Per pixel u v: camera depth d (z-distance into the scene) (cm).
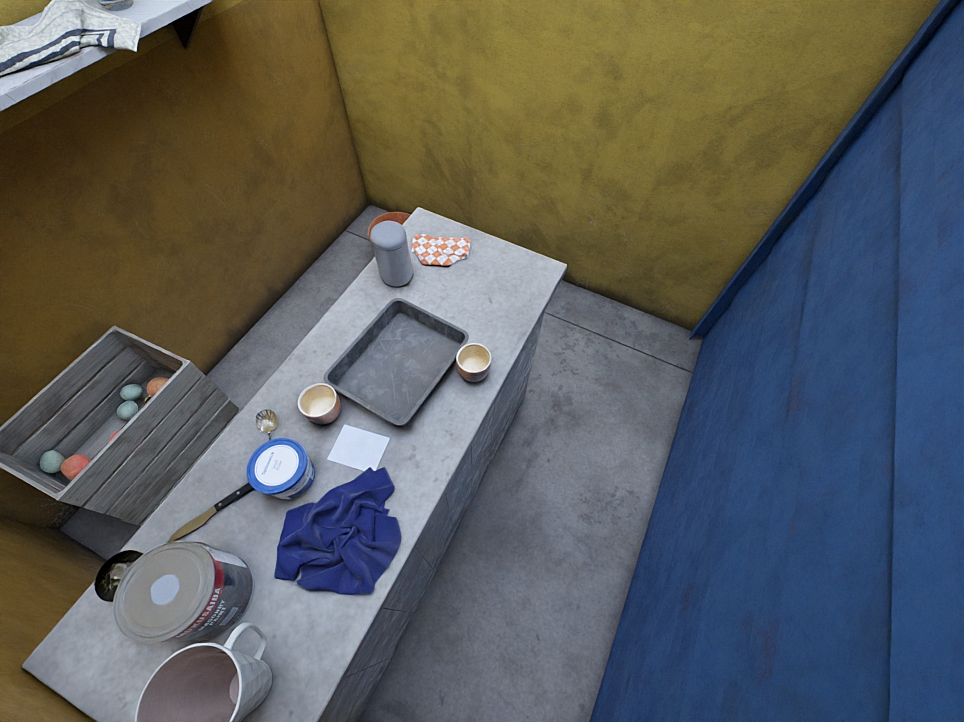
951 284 66.7
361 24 177.2
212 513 91.6
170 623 69.4
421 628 157.8
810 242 135.1
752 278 183.3
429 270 128.1
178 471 159.6
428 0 158.9
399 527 91.8
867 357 80.7
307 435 101.7
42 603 106.2
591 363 216.5
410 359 112.6
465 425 104.8
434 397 108.1
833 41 121.0
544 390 207.8
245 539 90.1
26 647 85.8
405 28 170.6
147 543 88.9
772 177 154.6
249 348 211.2
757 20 124.4
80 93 121.9
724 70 136.7
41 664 78.4
